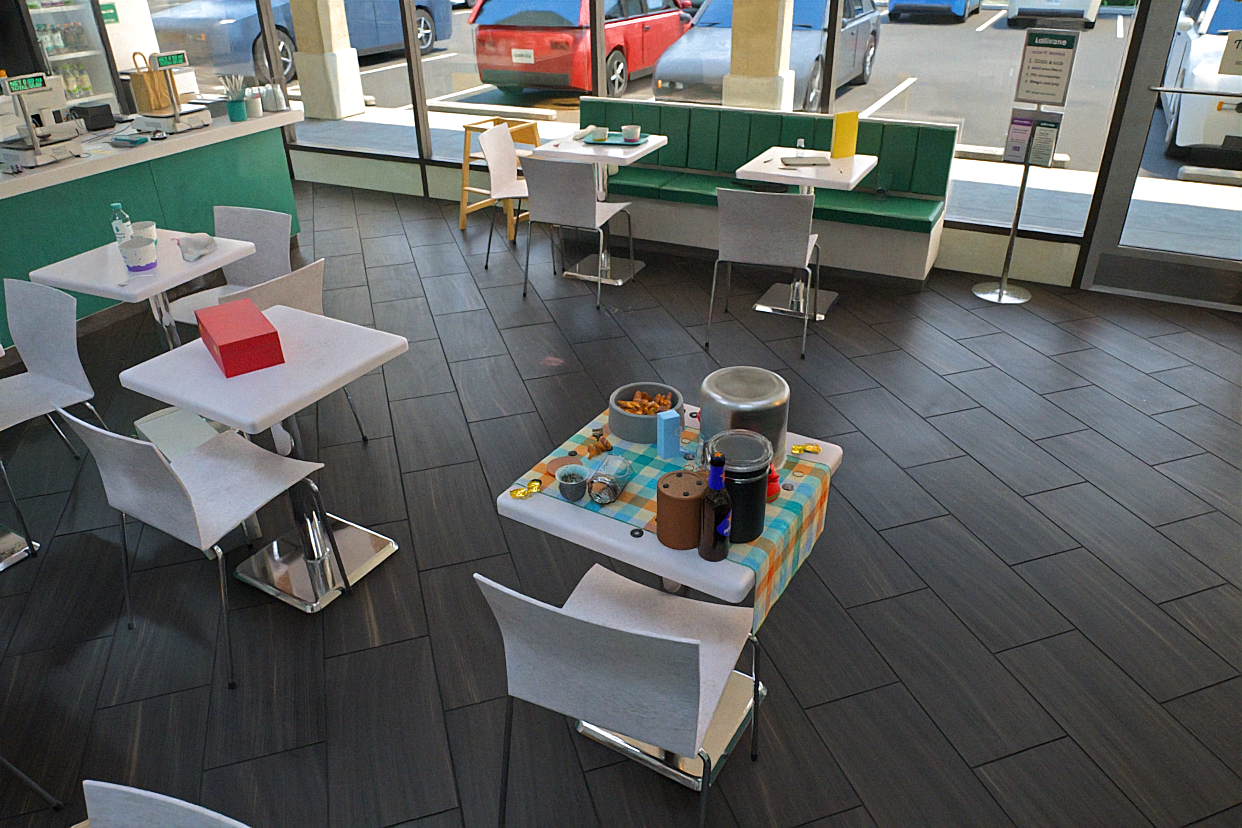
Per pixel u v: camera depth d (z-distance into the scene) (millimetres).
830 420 3606
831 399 3764
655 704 1603
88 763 2156
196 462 2546
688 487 1643
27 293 2991
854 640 2499
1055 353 4128
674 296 4833
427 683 2382
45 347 3020
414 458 3399
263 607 2659
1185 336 4277
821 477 1884
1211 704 2262
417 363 4141
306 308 3160
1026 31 4174
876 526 2969
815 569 2778
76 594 2720
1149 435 3459
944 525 2967
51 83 4585
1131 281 4745
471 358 4179
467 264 5348
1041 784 2064
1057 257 4835
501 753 2175
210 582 2765
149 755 2178
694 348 4237
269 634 2556
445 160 6494
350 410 3747
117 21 7095
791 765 2130
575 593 2011
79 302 4428
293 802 2056
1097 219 4655
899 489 3160
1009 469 3262
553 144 4800
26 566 2844
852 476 3240
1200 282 4589
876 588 2693
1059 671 2378
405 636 2543
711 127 5307
